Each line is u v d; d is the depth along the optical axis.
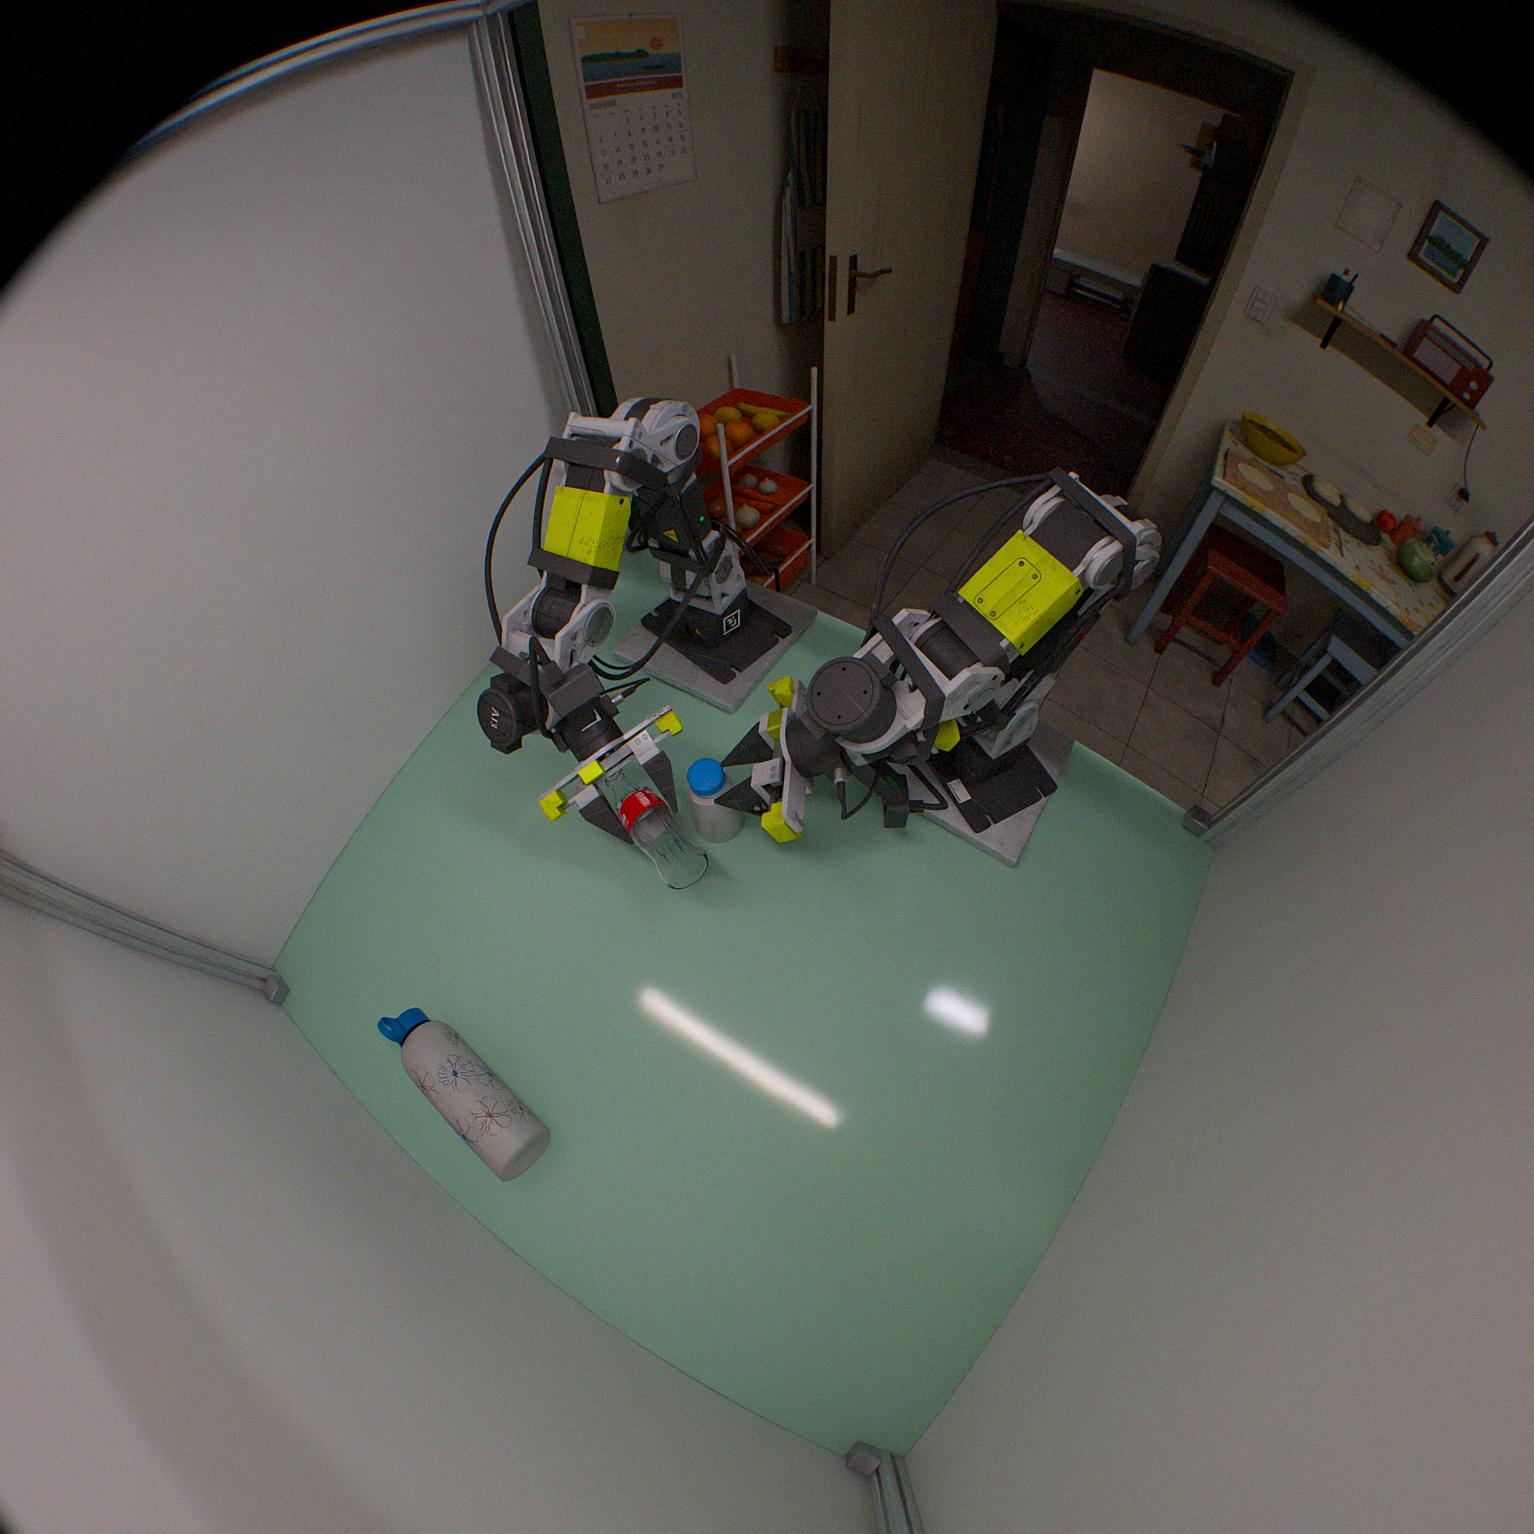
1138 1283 0.382
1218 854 0.686
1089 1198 0.549
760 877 0.686
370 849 0.696
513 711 0.475
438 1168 0.578
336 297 0.246
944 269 1.223
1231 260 0.785
